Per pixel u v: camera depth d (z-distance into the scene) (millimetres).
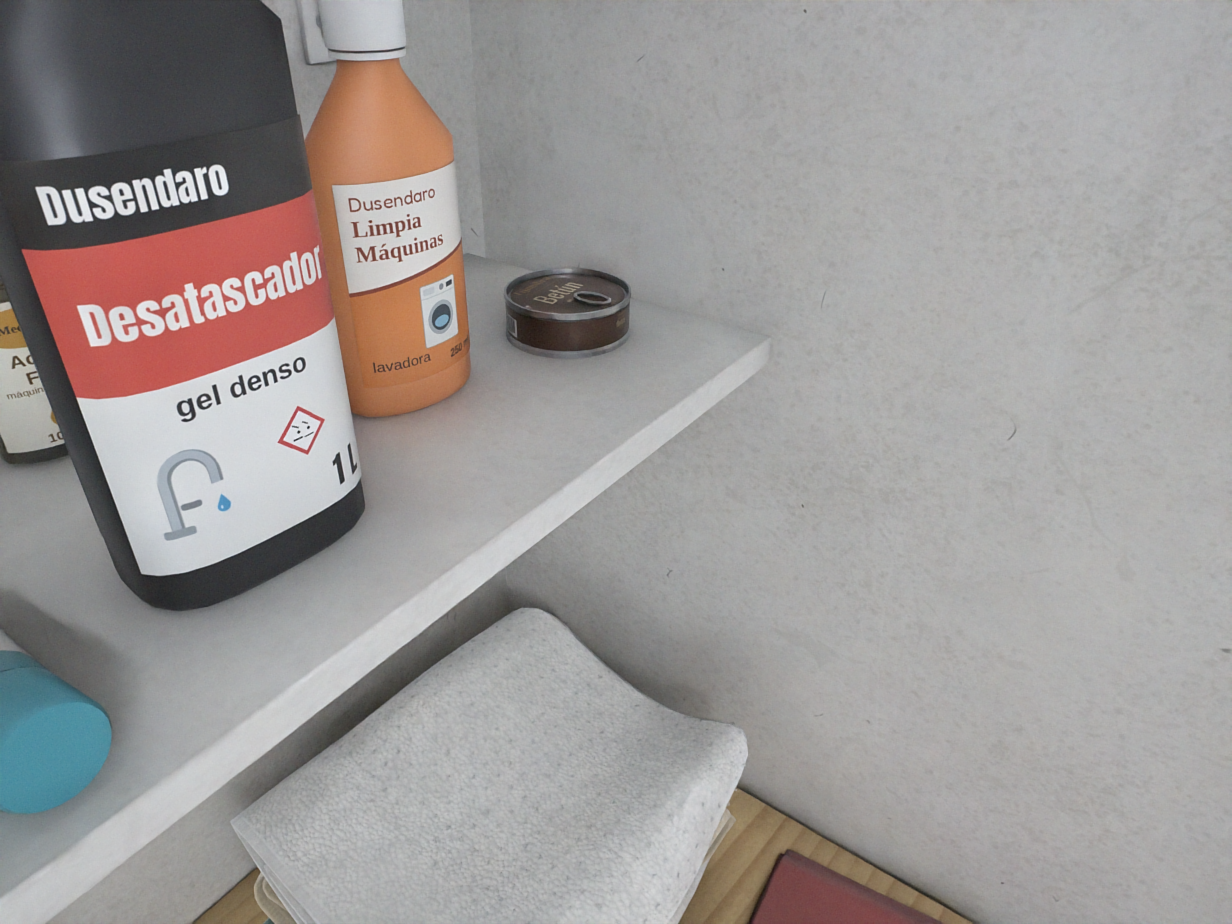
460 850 496
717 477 592
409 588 308
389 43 338
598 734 557
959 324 447
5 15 199
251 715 259
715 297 529
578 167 547
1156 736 484
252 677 272
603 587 721
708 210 505
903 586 541
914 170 427
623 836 482
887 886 636
